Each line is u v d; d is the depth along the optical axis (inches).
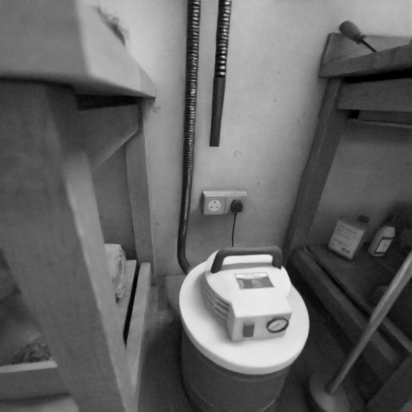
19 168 6.04
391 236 33.08
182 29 23.67
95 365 10.73
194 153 30.14
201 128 28.71
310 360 27.41
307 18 24.58
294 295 21.03
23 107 5.39
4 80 5.11
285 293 17.17
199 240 37.19
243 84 26.90
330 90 27.22
